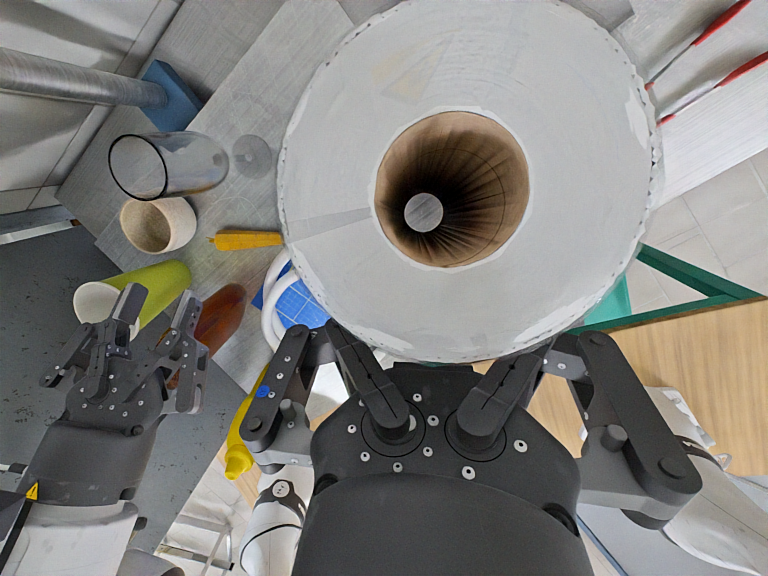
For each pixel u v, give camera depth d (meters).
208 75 0.518
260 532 0.697
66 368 0.297
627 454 0.103
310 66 0.420
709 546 0.461
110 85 0.394
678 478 0.093
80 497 0.238
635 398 0.112
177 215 0.475
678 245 1.053
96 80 0.377
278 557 0.666
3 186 0.556
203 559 2.165
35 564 0.217
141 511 0.571
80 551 0.229
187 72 0.522
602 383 0.118
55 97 0.484
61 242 0.740
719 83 0.412
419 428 0.115
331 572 0.071
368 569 0.068
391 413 0.112
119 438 0.257
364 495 0.079
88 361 0.315
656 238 1.055
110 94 0.397
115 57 0.498
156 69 0.471
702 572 1.475
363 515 0.076
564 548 0.073
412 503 0.074
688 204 1.007
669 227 1.038
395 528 0.071
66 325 0.651
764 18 0.398
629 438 0.102
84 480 0.241
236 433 0.482
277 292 0.517
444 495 0.074
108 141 0.587
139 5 0.457
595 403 0.122
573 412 0.694
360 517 0.076
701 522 0.459
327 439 0.117
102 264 0.781
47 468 0.239
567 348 0.137
